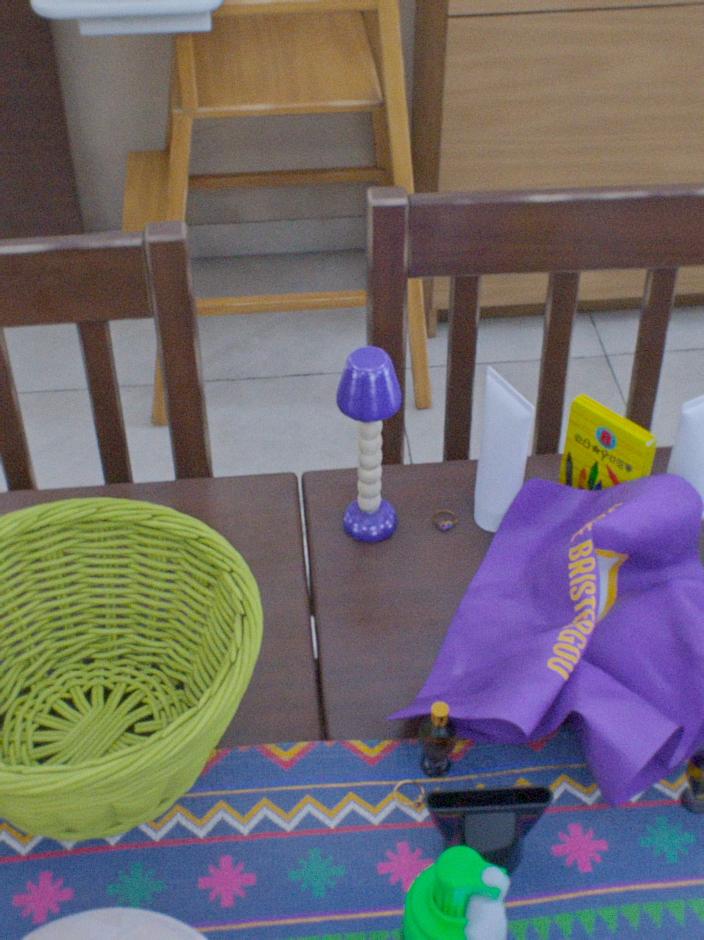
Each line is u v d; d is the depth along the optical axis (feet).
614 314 7.848
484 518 3.101
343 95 6.116
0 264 3.098
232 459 6.901
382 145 7.578
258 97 6.102
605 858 2.469
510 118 6.608
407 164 6.205
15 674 2.728
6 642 2.712
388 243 3.271
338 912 2.390
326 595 2.972
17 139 7.233
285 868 2.456
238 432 7.063
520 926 2.368
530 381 7.375
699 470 2.942
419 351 6.913
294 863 2.463
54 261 3.109
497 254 3.329
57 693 2.718
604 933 2.358
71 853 2.481
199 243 8.247
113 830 2.448
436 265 3.338
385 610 2.937
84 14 5.484
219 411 7.196
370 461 2.951
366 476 2.987
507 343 7.640
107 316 3.219
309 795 2.569
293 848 2.486
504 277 7.329
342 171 7.676
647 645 2.732
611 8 6.266
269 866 2.459
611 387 7.330
